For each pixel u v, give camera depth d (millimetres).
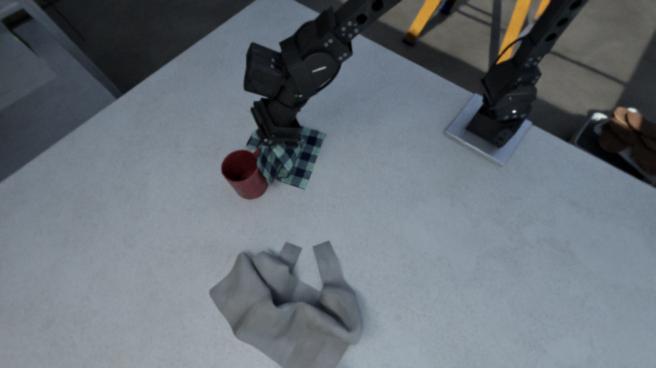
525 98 571
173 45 2064
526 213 645
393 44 1994
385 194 676
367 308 574
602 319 552
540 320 555
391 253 618
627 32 1968
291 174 705
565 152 706
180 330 569
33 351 562
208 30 2119
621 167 1542
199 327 570
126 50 2058
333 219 654
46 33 1804
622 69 1832
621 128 1416
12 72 1493
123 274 618
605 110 1705
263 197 683
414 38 1923
